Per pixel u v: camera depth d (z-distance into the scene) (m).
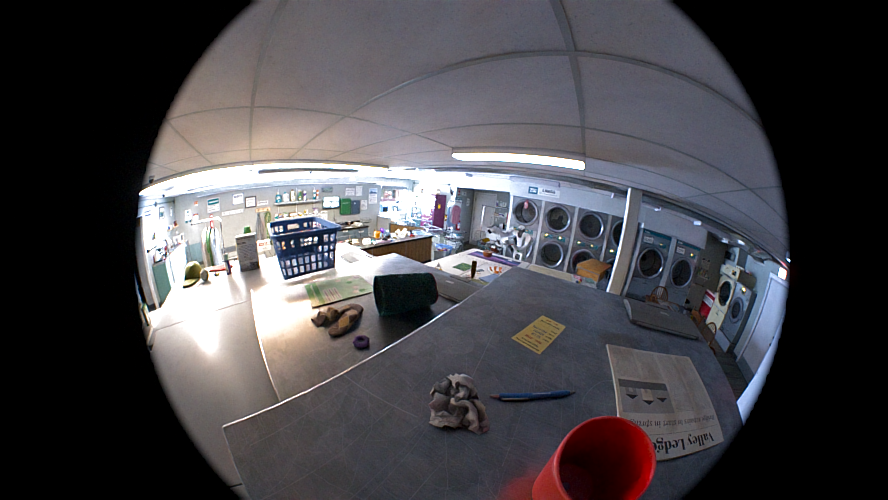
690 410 0.113
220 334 0.311
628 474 0.061
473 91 0.694
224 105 0.262
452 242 7.204
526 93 0.638
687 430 0.082
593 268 3.279
